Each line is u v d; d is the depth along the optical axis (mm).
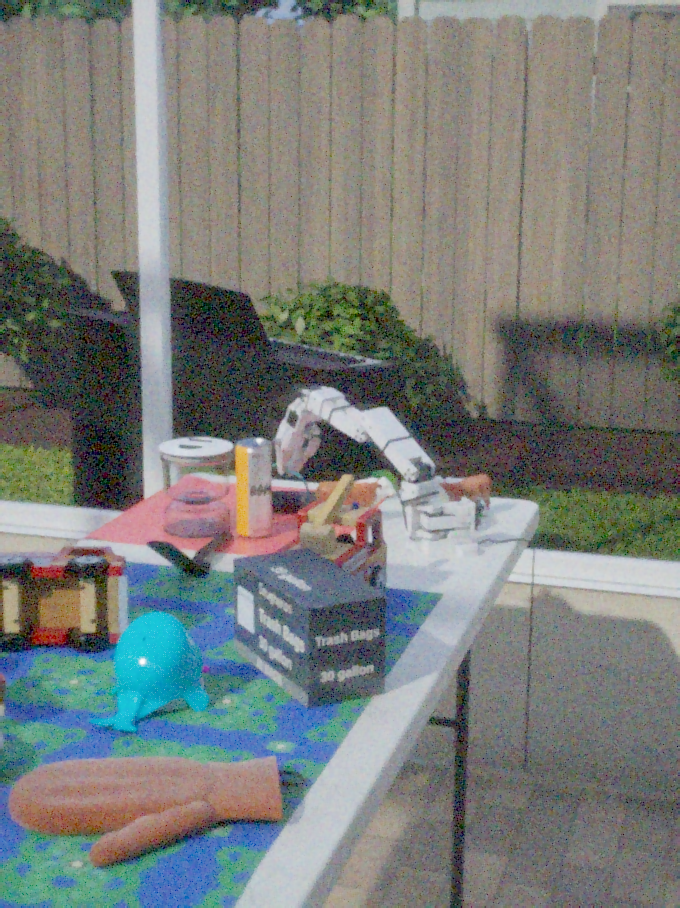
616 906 2700
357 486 2460
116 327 4636
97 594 1913
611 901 2717
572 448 6232
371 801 1532
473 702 3205
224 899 1310
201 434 4352
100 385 4765
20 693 1758
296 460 2518
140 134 3149
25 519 3446
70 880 1339
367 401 3968
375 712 1716
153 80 3114
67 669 1834
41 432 6426
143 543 2357
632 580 3076
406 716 1706
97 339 4737
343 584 1776
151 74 3113
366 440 2370
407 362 5920
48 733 1648
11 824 1440
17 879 1340
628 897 2731
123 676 1689
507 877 2797
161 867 1363
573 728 3155
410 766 3260
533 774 3204
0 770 1555
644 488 5595
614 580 3087
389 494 2461
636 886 2770
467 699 2539
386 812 3048
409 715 1709
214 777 1493
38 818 1415
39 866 1362
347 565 1971
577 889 2757
